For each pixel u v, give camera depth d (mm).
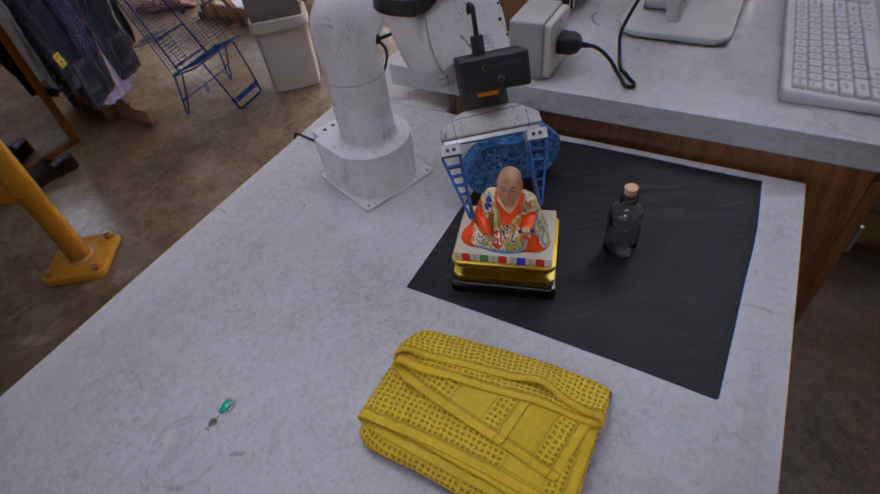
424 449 482
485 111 584
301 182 830
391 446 492
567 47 810
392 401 513
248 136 2552
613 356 559
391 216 752
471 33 557
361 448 516
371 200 773
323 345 607
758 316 576
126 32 2637
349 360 589
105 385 598
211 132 2614
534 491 446
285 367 591
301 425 540
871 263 1655
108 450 541
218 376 591
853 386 1381
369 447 504
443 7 565
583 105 807
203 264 721
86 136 2714
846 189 705
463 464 466
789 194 704
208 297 677
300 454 518
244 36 3421
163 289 696
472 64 483
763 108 728
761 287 603
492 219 566
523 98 849
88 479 521
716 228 673
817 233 768
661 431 499
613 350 564
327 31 618
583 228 696
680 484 464
